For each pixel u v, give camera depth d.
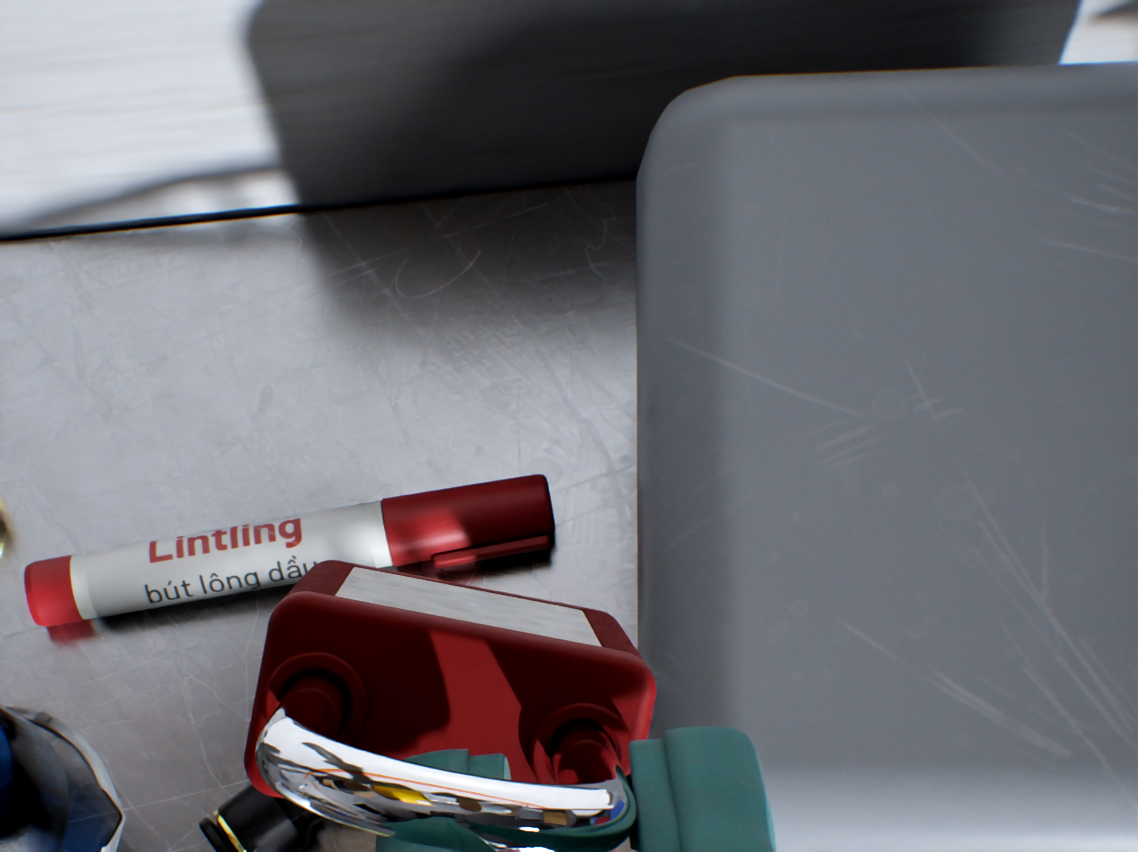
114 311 0.579
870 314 0.420
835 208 0.427
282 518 0.543
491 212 0.577
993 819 0.392
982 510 0.406
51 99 0.527
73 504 0.564
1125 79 0.432
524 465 0.556
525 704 0.206
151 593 0.541
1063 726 0.393
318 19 0.501
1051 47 0.536
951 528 0.406
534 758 0.205
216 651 0.548
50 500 0.565
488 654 0.205
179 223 0.591
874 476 0.410
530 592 0.546
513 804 0.163
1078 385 0.412
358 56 0.517
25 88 0.521
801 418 0.415
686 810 0.176
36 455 0.569
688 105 0.442
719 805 0.176
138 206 0.580
